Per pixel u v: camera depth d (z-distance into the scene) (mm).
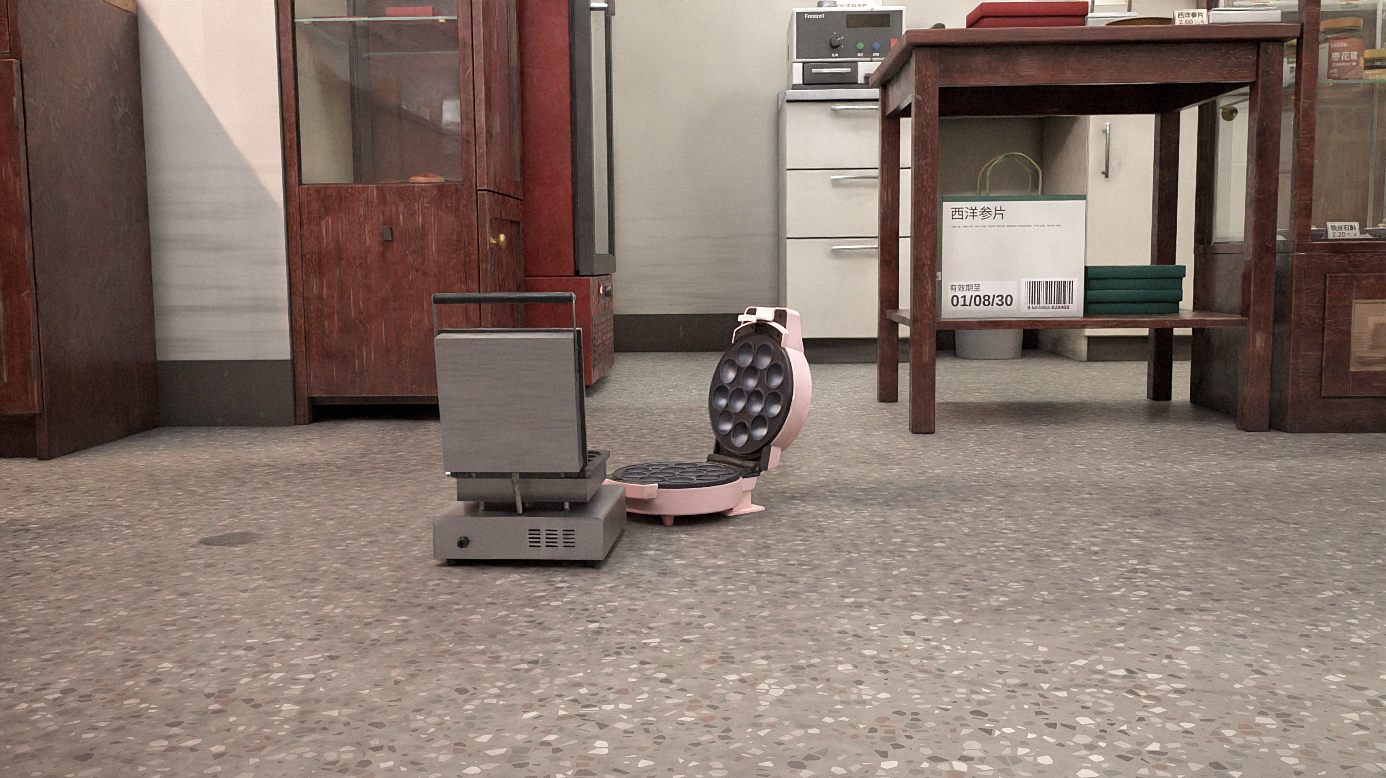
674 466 1676
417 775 810
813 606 1193
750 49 4358
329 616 1176
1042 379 3347
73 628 1146
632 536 1503
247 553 1436
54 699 959
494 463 1315
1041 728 879
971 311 2411
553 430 1300
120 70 2401
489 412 1300
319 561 1393
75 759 842
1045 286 2401
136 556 1427
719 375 1754
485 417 1302
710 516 1614
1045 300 2404
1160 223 2792
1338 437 2244
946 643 1075
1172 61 2266
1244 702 926
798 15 3851
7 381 2106
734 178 4408
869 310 3864
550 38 2931
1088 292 2515
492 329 1306
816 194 3832
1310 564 1333
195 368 2549
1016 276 2401
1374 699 930
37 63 2113
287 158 2509
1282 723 884
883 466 1985
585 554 1342
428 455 2147
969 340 4035
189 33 2479
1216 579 1276
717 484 1566
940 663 1022
